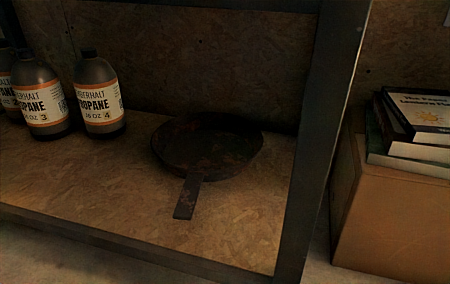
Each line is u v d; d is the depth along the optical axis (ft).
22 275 1.981
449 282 1.858
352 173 1.807
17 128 2.630
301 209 1.099
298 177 1.027
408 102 1.796
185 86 2.762
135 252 1.622
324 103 0.861
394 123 1.710
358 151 1.766
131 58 2.775
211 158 2.245
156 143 2.245
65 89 3.226
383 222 1.745
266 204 1.865
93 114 2.333
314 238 2.256
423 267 1.849
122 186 1.996
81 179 2.054
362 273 2.013
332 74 0.812
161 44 2.610
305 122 0.911
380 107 1.885
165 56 2.660
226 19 2.333
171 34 2.533
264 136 2.549
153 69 2.767
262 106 2.637
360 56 2.188
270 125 2.714
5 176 2.074
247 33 2.342
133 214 1.786
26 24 2.925
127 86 2.959
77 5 2.651
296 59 2.335
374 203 1.691
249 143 2.396
